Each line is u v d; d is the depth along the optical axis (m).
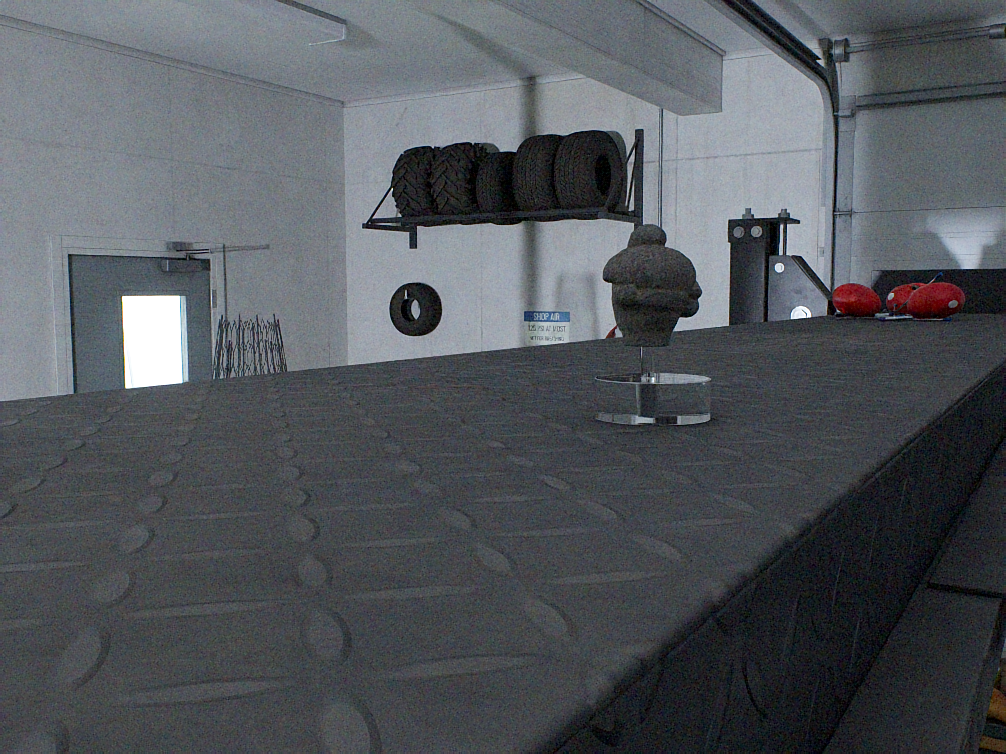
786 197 4.932
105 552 0.241
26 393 4.516
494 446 0.402
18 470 0.352
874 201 4.672
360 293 6.369
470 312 5.948
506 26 3.401
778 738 0.255
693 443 0.409
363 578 0.219
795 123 4.881
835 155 4.756
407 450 0.393
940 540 0.536
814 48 4.796
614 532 0.259
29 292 4.507
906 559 0.432
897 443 0.409
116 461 0.370
